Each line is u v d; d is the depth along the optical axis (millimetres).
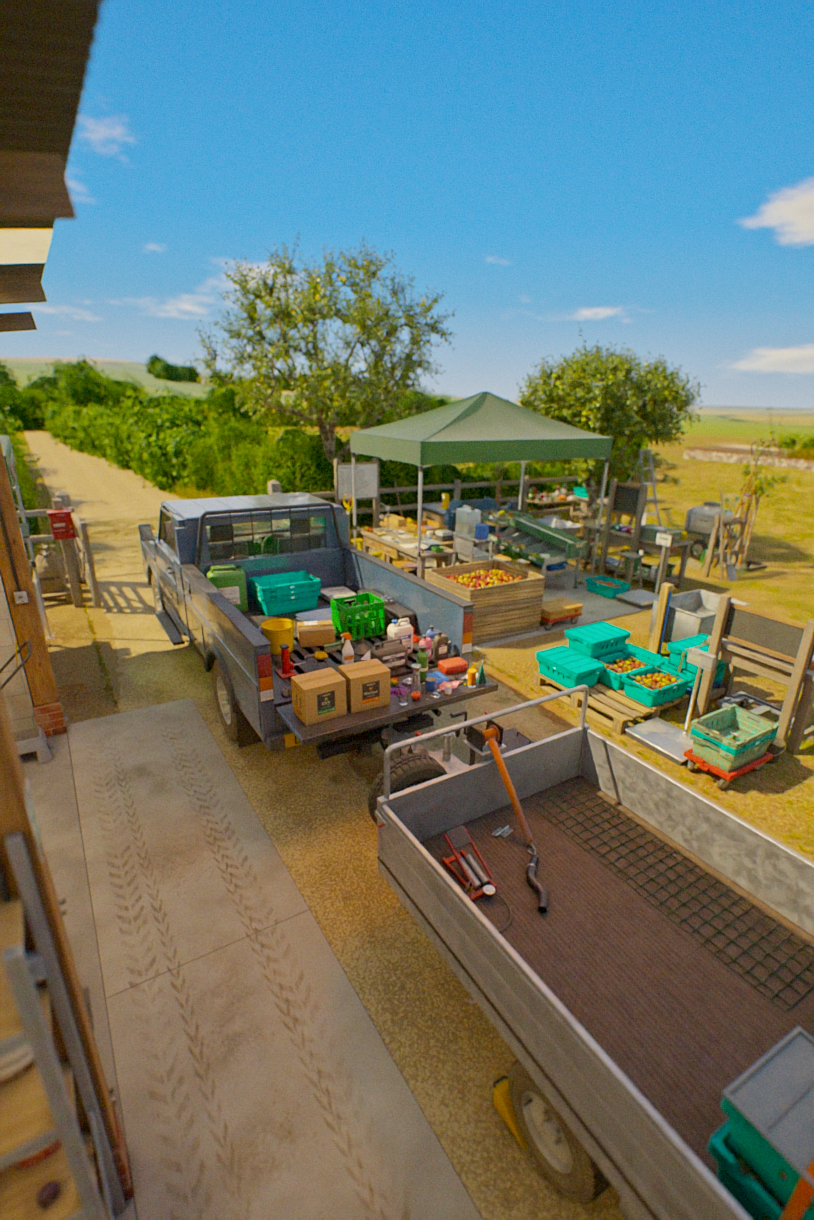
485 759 3423
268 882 3749
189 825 4223
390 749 2931
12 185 1374
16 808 1591
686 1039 2283
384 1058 2770
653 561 11531
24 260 2970
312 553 6367
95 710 5694
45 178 1400
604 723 5660
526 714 5828
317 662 4836
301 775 4809
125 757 4984
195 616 5535
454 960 2610
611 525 10701
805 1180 1552
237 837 4121
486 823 3417
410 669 4759
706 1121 2024
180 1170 2353
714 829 3081
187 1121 2512
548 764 3663
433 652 4966
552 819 3464
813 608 9081
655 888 2990
